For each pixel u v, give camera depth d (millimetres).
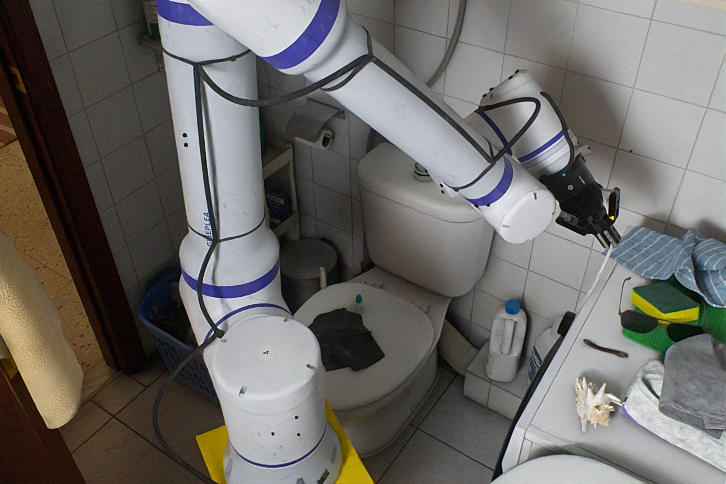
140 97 1898
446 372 2275
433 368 2184
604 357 1209
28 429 1057
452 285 1923
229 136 924
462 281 1915
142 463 2038
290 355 1005
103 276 2007
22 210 2968
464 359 2185
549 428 1102
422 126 890
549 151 1151
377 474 1999
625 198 1649
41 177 1792
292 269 2264
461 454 2045
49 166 1756
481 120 1151
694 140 1476
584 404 1091
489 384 2095
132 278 2132
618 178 1631
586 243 1787
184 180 988
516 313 1949
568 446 1077
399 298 1932
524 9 1535
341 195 2243
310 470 1100
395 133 891
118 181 1943
